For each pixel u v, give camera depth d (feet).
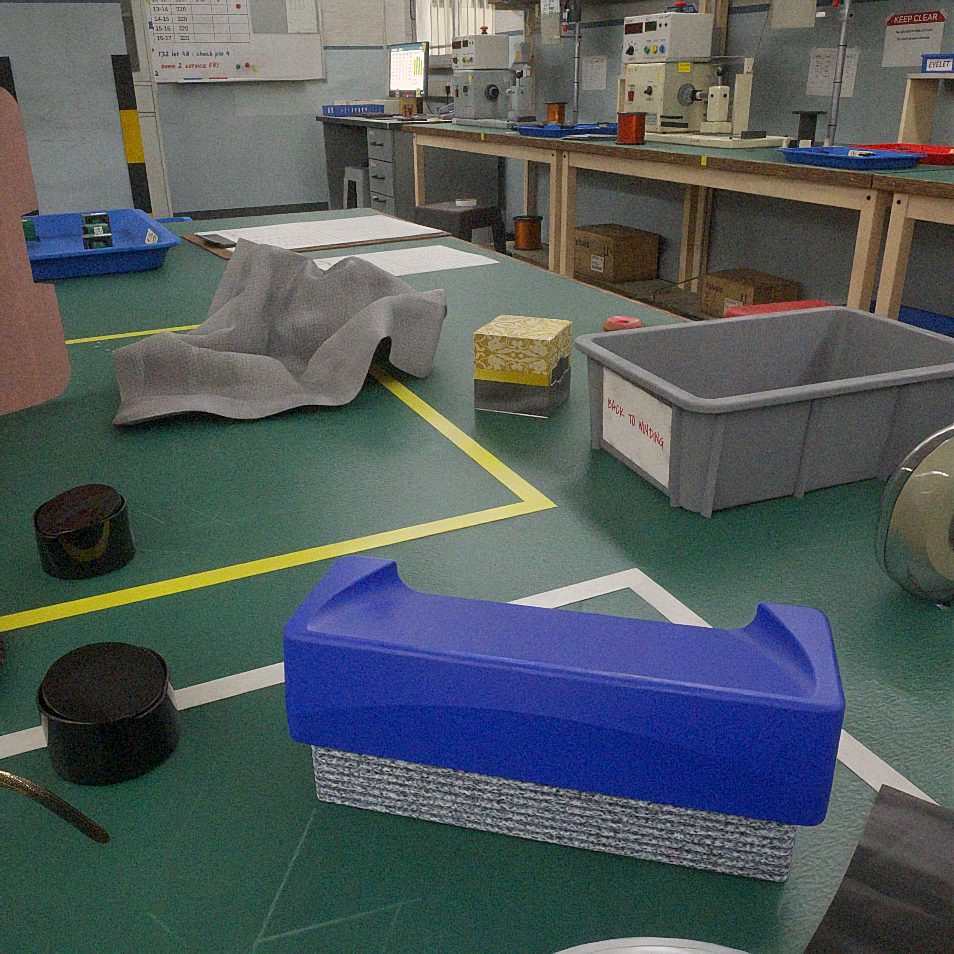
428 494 1.536
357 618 0.849
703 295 11.079
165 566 1.318
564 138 10.482
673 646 0.816
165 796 0.890
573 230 10.998
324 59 20.843
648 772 0.753
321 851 0.825
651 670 0.755
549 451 1.706
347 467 1.648
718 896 0.773
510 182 16.795
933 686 1.035
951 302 8.871
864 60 9.248
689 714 0.728
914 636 1.128
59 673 0.922
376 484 1.577
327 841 0.836
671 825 0.783
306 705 0.819
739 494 1.462
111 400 2.015
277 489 1.562
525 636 0.824
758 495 1.480
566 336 1.915
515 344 1.833
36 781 0.910
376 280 2.238
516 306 2.793
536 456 1.684
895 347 1.764
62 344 2.009
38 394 1.987
